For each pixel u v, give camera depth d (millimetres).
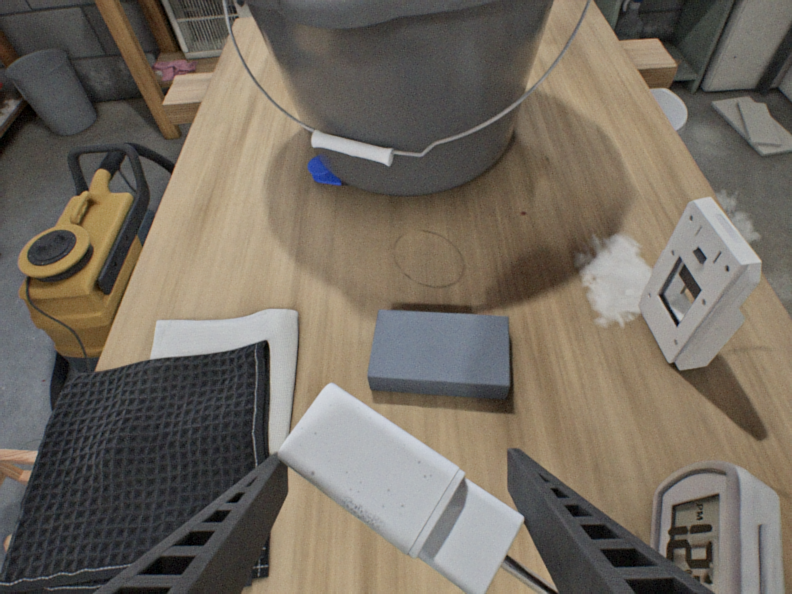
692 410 391
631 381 410
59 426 403
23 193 1856
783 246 1457
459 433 393
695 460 367
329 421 140
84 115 2070
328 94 441
